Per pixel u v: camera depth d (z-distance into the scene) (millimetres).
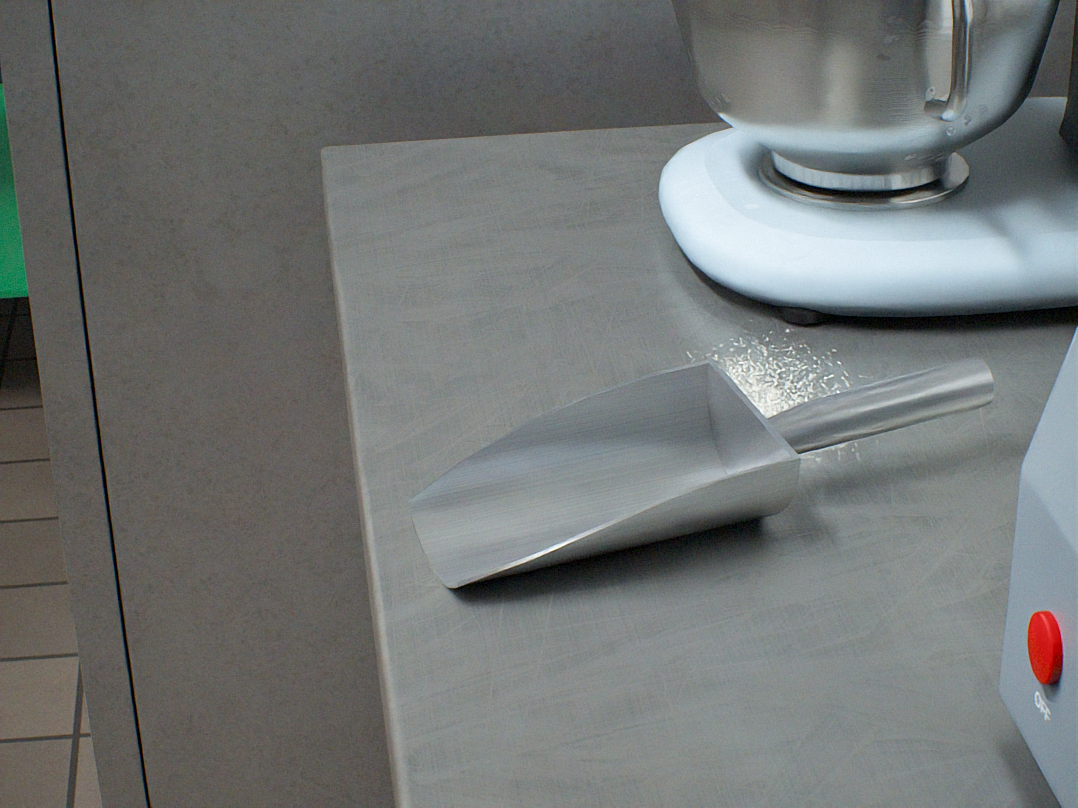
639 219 1174
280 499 1495
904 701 764
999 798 711
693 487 897
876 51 998
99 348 1427
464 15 1358
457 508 870
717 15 1028
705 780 725
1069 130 1158
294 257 1417
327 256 1419
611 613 820
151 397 1448
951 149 1060
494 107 1389
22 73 1339
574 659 793
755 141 1175
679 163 1159
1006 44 1016
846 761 733
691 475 901
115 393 1443
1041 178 1112
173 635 1533
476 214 1185
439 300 1083
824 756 736
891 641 799
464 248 1142
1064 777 682
